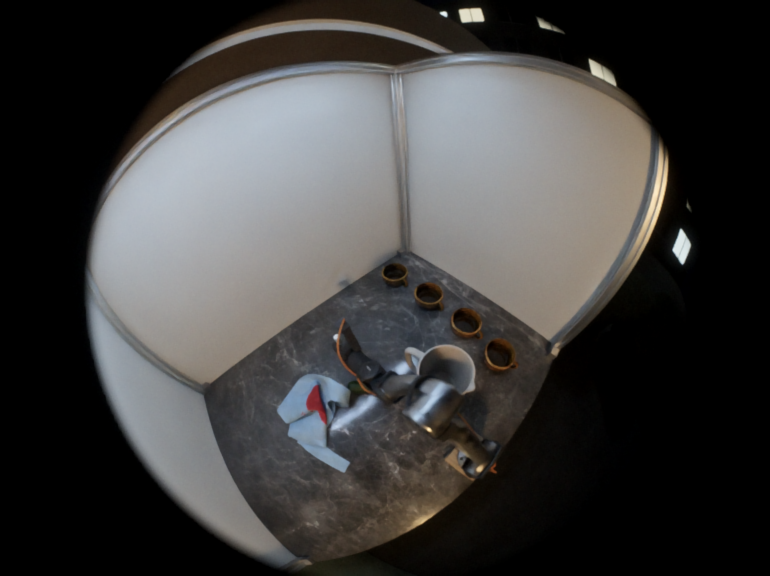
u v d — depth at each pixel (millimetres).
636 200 142
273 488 299
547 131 271
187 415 314
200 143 214
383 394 400
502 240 622
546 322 616
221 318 535
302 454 427
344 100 424
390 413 542
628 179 137
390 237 987
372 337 752
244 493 232
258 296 629
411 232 1014
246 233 487
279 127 364
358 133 546
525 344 651
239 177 375
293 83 280
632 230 193
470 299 843
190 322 427
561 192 353
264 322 702
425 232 930
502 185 500
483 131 421
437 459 416
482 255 737
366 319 815
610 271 310
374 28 116
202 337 486
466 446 248
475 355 657
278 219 547
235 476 281
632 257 209
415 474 386
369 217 821
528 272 596
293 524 190
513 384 550
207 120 183
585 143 200
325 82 336
